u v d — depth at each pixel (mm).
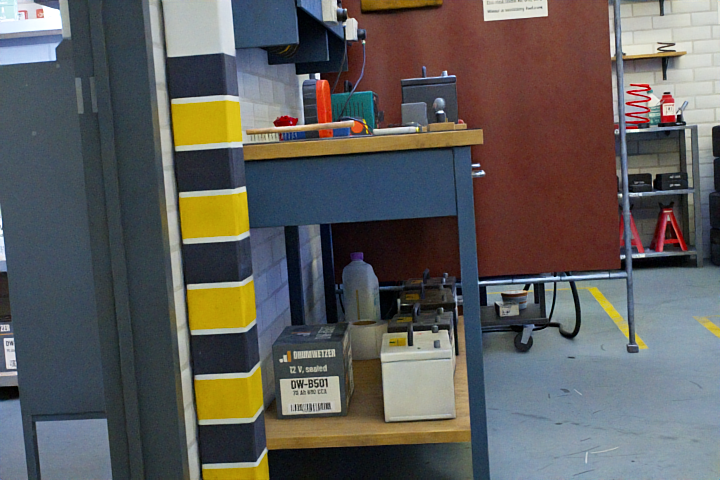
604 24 4050
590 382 3712
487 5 4079
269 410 2854
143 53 2149
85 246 2463
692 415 3209
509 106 4121
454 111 3389
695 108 6712
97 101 2156
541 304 4298
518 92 4110
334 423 2675
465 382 3019
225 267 2300
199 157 2282
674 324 4659
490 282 4182
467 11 4092
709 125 6713
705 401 3357
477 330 2507
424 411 2636
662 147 6754
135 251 2191
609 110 4080
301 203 2522
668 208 6503
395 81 4153
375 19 4134
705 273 6124
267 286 3284
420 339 2778
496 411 3413
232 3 2861
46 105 2439
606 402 3429
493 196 4152
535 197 4138
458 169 2474
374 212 2507
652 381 3664
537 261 4163
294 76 4057
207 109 2270
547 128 4107
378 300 4094
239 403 2327
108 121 2157
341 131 2915
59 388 2503
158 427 2223
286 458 3058
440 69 4131
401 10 4119
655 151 6760
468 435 2536
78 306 2479
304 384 2739
